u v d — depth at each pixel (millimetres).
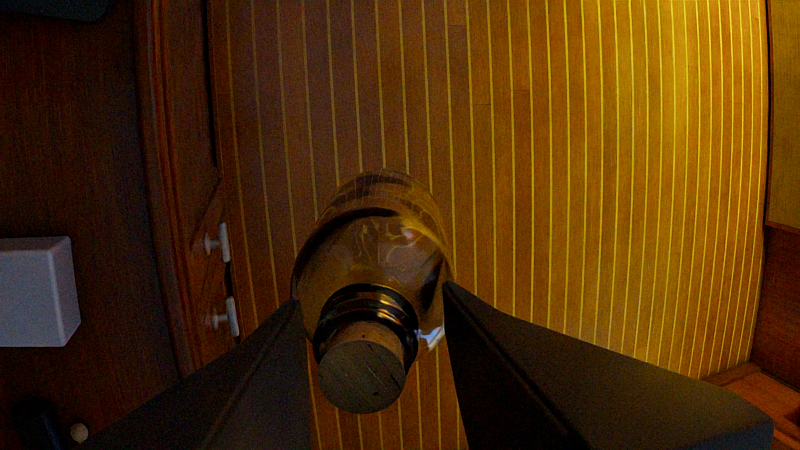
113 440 56
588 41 1338
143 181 283
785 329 1655
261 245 1201
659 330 1628
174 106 467
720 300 1698
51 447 275
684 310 1647
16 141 254
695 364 1726
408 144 1254
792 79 1469
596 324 1537
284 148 1171
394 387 90
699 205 1573
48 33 247
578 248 1459
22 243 252
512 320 87
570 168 1398
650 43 1398
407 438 1425
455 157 1295
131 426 59
